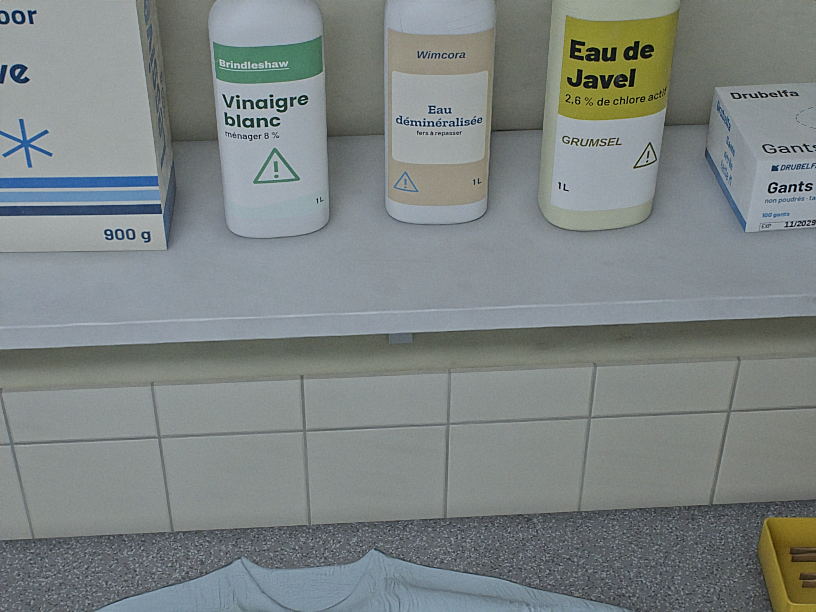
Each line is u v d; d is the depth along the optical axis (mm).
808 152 1086
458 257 1086
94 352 1366
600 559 1489
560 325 1051
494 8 1025
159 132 1059
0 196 1055
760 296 1050
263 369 1396
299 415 1428
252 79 1015
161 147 1069
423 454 1475
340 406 1424
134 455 1444
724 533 1521
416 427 1450
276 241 1102
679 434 1485
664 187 1169
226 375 1397
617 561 1487
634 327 1399
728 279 1066
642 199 1106
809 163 1082
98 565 1478
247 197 1078
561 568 1479
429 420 1445
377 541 1508
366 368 1405
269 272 1069
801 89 1166
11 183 1048
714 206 1147
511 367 1416
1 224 1070
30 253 1087
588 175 1080
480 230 1116
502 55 1201
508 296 1047
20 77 994
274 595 1444
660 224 1125
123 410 1405
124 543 1503
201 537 1510
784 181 1089
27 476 1451
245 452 1453
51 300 1039
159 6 1149
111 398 1395
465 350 1400
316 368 1400
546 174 1103
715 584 1463
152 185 1054
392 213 1123
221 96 1030
